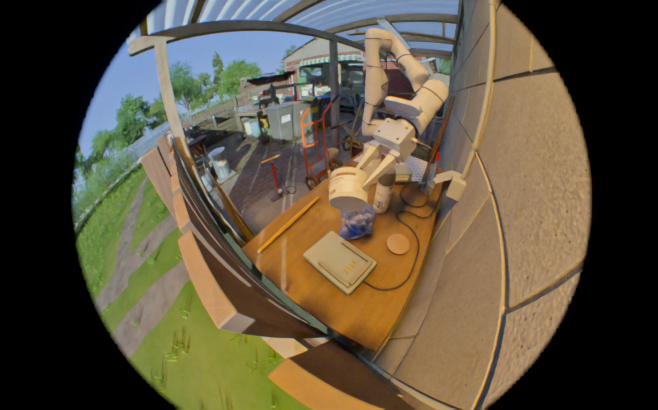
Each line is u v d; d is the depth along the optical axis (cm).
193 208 23.7
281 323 14.2
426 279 44.2
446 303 21.1
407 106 26.0
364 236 60.4
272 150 335.0
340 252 50.8
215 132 429.5
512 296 6.7
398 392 10.4
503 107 16.8
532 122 7.8
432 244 62.3
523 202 10.2
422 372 11.1
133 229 152.5
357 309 39.9
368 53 40.4
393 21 101.7
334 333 94.0
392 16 96.4
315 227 64.5
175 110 70.7
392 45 35.5
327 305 41.4
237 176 263.2
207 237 18.8
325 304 41.6
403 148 29.8
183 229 12.9
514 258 9.2
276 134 344.4
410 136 29.1
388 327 34.4
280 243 58.7
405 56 31.3
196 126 413.6
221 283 8.5
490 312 8.6
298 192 221.4
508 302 7.0
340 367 9.2
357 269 45.9
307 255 50.1
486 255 16.1
